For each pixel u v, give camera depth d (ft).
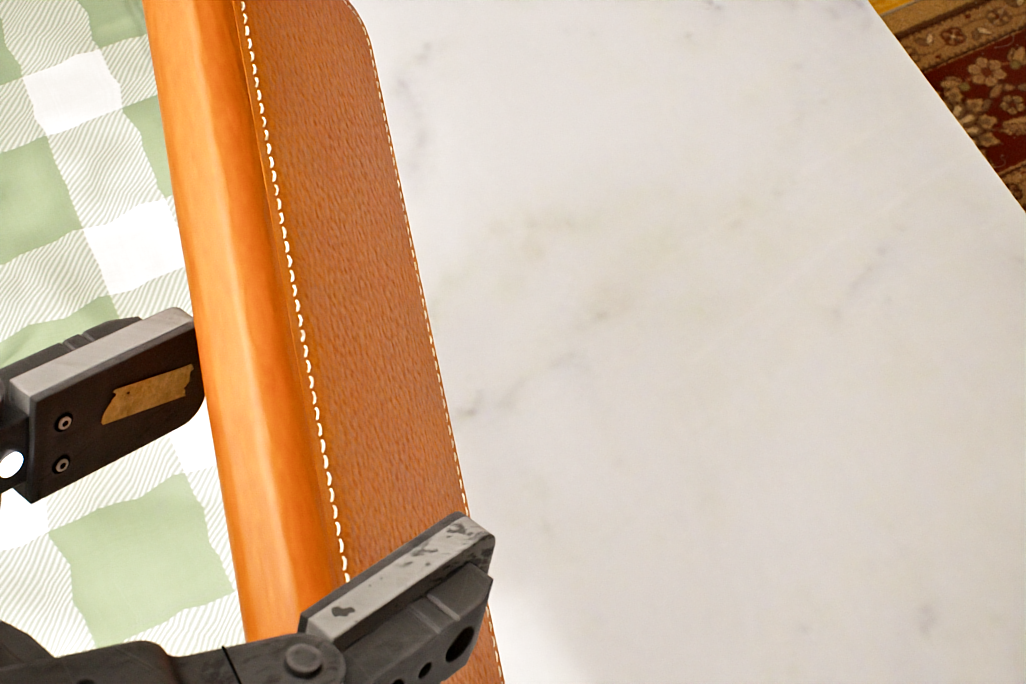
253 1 1.038
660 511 1.440
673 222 1.578
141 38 1.707
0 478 0.908
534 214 1.589
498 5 1.711
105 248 1.589
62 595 1.425
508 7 1.709
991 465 1.447
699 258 1.559
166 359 0.960
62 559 1.440
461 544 0.869
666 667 1.375
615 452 1.469
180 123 0.965
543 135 1.632
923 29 5.018
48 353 0.942
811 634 1.383
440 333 1.533
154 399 0.968
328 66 1.145
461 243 1.578
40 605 1.421
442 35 1.696
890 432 1.466
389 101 1.660
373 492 0.980
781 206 1.582
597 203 1.592
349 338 1.020
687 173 1.604
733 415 1.481
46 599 1.424
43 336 1.546
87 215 1.608
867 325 1.517
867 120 1.624
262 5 1.052
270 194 0.975
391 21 1.707
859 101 1.635
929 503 1.433
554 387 1.501
